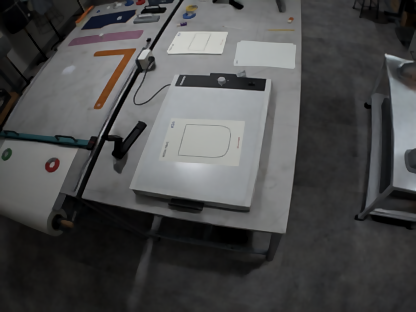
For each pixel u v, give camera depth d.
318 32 2.797
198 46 1.492
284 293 1.623
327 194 1.909
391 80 1.535
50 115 1.445
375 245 1.657
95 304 1.742
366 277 1.562
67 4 3.721
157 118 1.210
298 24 1.509
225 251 1.831
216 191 1.003
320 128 2.184
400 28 2.587
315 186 1.955
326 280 1.613
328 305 1.524
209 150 1.088
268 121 1.189
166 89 1.376
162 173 1.073
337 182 1.939
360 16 2.864
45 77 1.655
